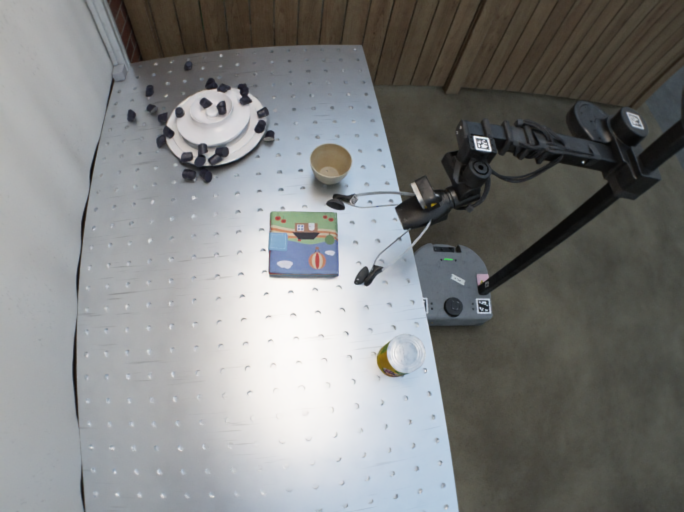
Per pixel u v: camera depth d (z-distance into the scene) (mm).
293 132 1009
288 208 927
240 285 847
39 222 649
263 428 745
